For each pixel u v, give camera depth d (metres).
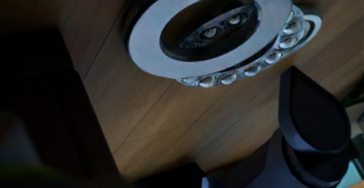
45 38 0.129
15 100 0.119
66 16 0.130
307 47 0.239
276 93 0.293
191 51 0.161
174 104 0.233
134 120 0.229
